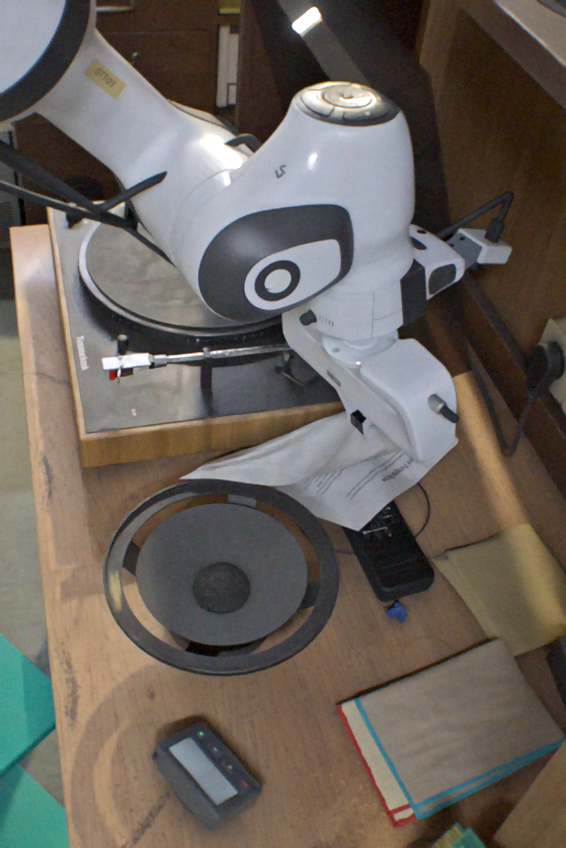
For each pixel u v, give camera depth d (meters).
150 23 2.101
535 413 1.005
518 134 0.996
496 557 0.897
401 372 0.685
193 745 0.713
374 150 0.561
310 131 0.556
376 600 0.857
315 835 0.696
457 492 0.964
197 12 2.111
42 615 1.694
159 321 0.983
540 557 0.898
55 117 0.560
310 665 0.802
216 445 0.939
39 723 0.789
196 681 0.780
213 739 0.724
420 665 0.811
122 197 0.600
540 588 0.877
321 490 0.921
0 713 0.792
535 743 0.757
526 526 0.921
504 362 1.060
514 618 0.847
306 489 0.927
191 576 0.795
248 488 0.838
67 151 2.281
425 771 0.731
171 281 1.035
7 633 1.660
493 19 0.516
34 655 1.634
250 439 0.947
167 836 0.685
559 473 0.971
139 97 0.582
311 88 0.582
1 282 2.394
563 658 0.790
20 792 1.443
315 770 0.733
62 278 1.059
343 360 0.712
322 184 0.565
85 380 0.939
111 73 0.556
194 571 0.799
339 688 0.788
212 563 0.809
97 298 1.007
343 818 0.707
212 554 0.810
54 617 0.812
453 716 0.769
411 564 0.861
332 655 0.811
